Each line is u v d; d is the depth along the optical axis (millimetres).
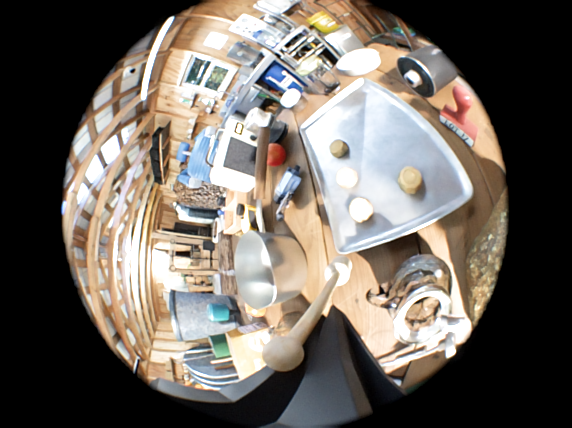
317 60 156
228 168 332
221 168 321
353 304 143
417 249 100
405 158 120
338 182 187
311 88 308
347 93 196
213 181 356
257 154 208
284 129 351
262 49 826
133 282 1259
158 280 3074
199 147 957
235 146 365
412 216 110
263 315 290
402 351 53
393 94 113
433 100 63
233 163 346
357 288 147
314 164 236
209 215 3854
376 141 155
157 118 1335
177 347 1276
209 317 353
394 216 128
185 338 284
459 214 58
